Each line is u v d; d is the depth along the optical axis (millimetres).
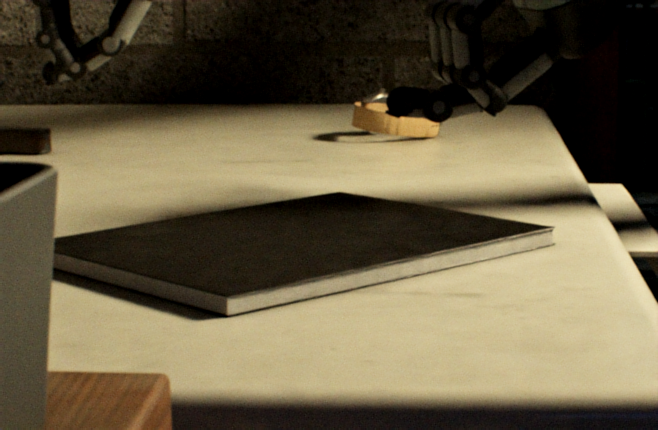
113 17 1163
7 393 366
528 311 686
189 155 1171
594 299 710
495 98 913
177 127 1346
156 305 690
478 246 790
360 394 564
